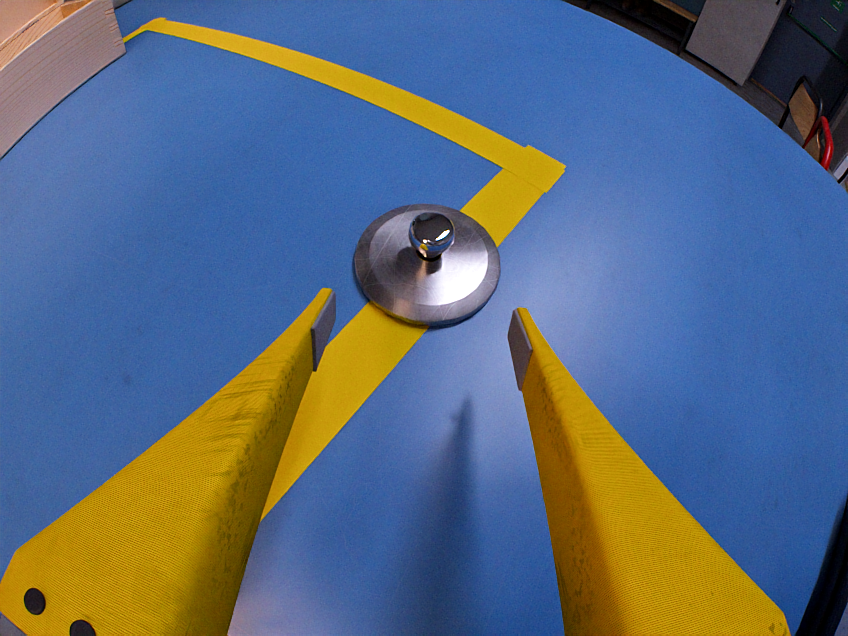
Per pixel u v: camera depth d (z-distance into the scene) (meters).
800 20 1.832
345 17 0.337
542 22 0.369
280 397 0.085
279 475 0.146
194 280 0.184
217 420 0.069
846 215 0.290
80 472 0.133
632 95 0.305
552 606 0.128
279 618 0.119
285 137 0.236
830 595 0.105
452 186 0.223
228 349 0.169
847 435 0.164
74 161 0.226
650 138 0.272
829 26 1.596
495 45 0.320
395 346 0.176
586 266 0.204
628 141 0.265
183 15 0.366
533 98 0.278
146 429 0.148
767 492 0.149
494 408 0.166
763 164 0.291
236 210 0.206
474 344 0.179
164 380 0.159
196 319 0.174
